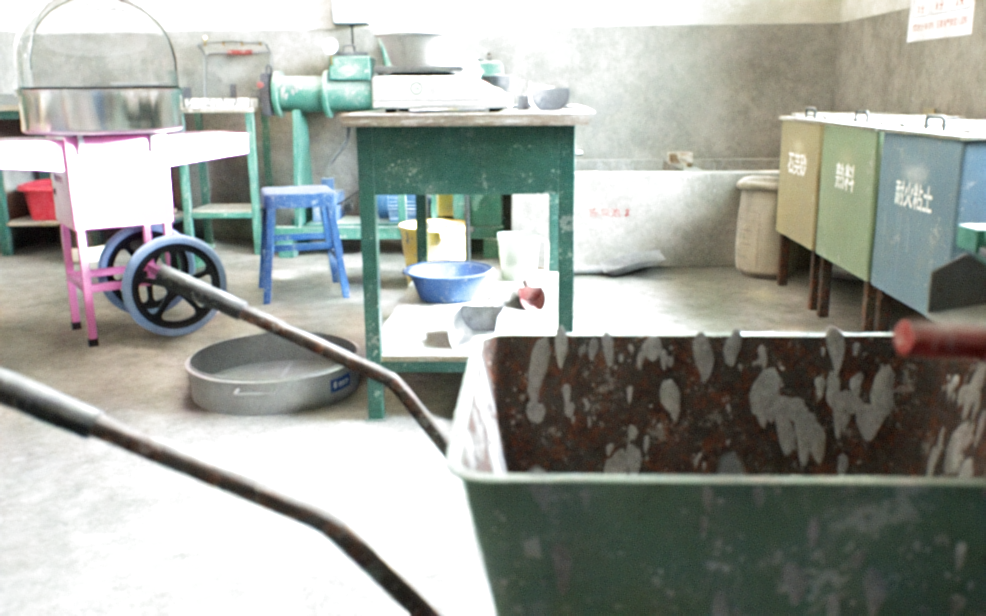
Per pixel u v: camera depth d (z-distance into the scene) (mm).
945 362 1358
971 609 957
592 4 4933
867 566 939
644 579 957
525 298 2911
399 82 2185
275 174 5213
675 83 5011
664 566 949
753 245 4021
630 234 4338
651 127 5070
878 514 912
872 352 1411
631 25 4950
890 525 917
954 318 1214
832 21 4905
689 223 4315
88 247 4556
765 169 5069
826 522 919
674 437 1429
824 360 1415
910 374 1409
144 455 935
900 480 887
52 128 2868
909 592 951
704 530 927
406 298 2963
